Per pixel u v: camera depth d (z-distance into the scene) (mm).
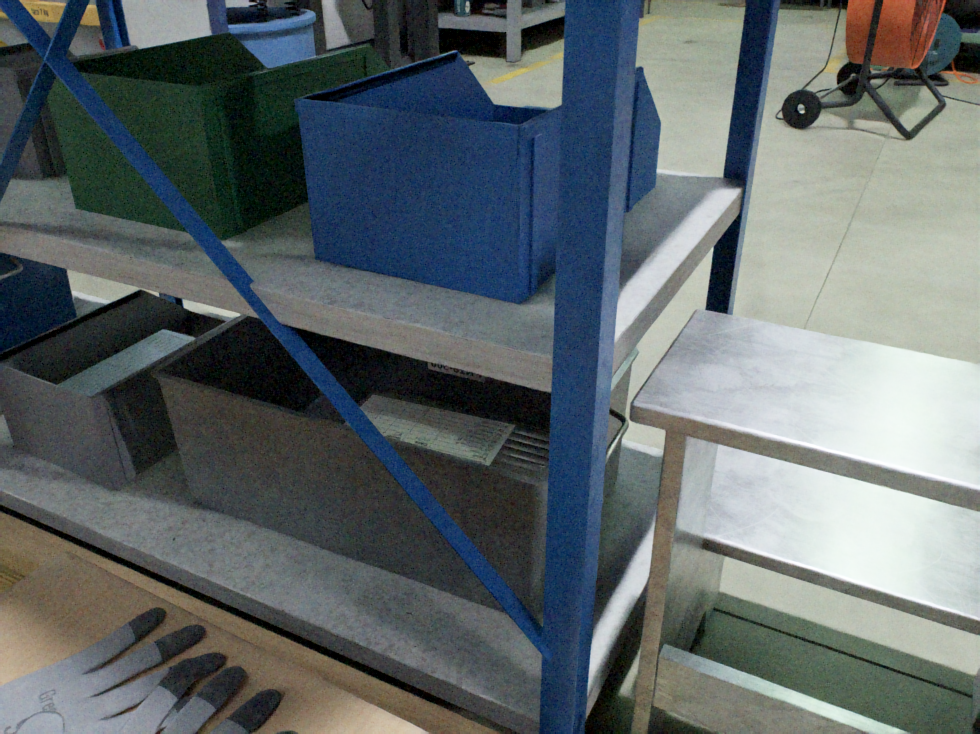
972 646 1083
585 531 673
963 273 2116
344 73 930
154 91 780
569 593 713
